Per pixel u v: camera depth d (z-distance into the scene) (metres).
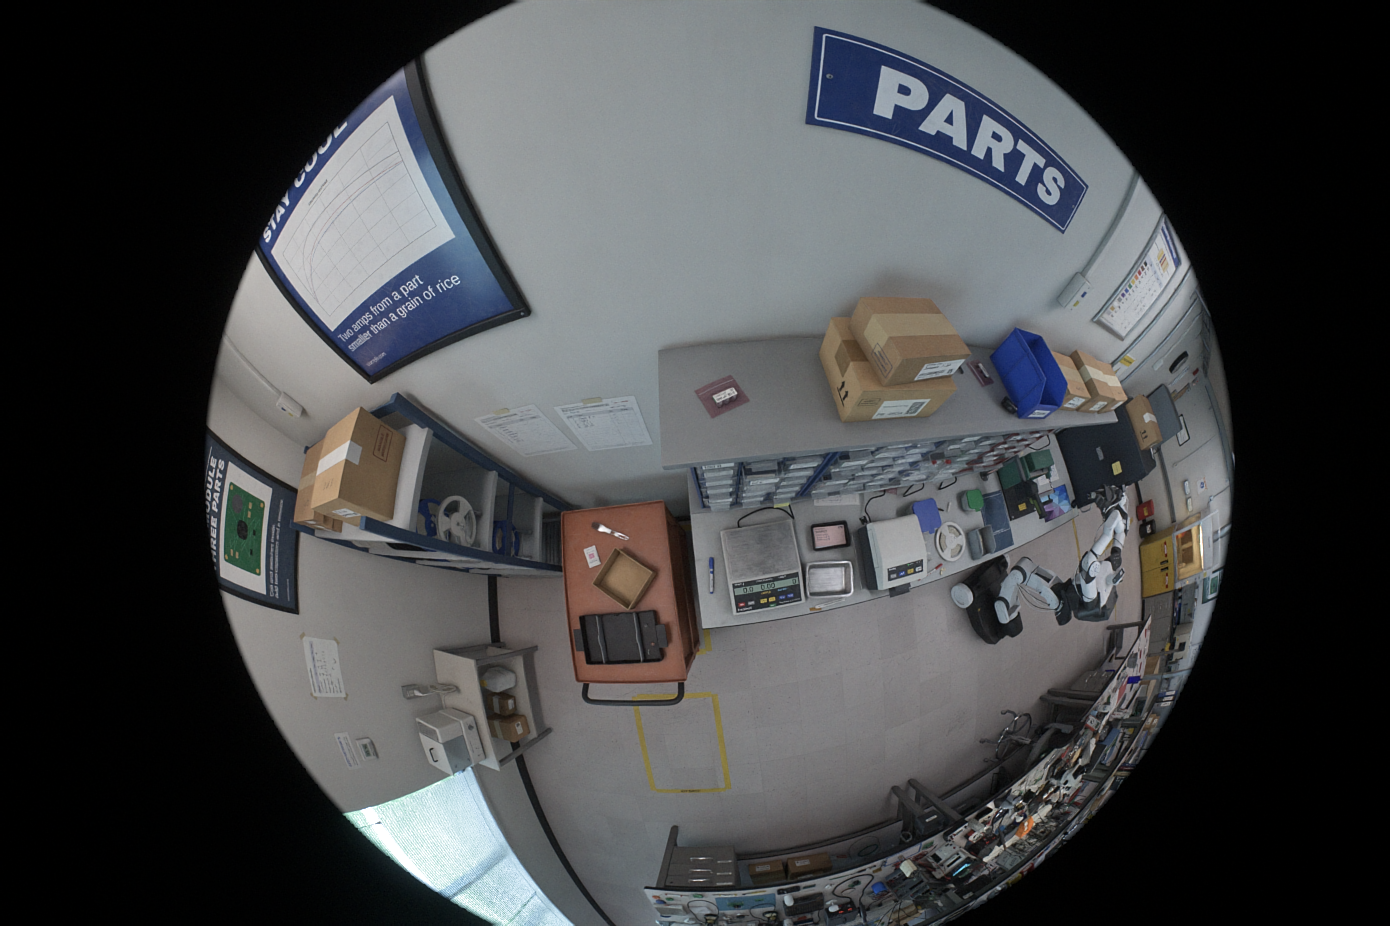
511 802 0.952
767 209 0.335
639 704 0.909
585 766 1.411
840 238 0.379
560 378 0.627
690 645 1.349
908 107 0.144
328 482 0.337
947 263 0.396
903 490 1.217
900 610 1.825
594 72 0.112
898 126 0.178
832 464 0.732
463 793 0.649
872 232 0.362
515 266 0.348
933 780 1.212
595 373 0.635
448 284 0.322
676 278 0.442
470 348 0.471
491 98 0.090
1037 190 0.170
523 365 0.561
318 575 0.474
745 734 1.555
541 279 0.387
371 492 0.438
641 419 0.842
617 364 0.620
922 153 0.208
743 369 0.560
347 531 0.480
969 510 1.172
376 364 0.388
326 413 0.418
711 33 0.080
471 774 0.826
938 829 0.559
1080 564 0.766
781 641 1.796
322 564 0.516
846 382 0.475
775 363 0.565
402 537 0.467
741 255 0.412
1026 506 1.148
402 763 0.421
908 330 0.383
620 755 1.473
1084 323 0.429
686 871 0.692
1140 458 0.593
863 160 0.246
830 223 0.354
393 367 0.413
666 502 1.663
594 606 1.097
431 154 0.114
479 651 1.497
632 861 0.982
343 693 0.343
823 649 1.763
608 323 0.510
